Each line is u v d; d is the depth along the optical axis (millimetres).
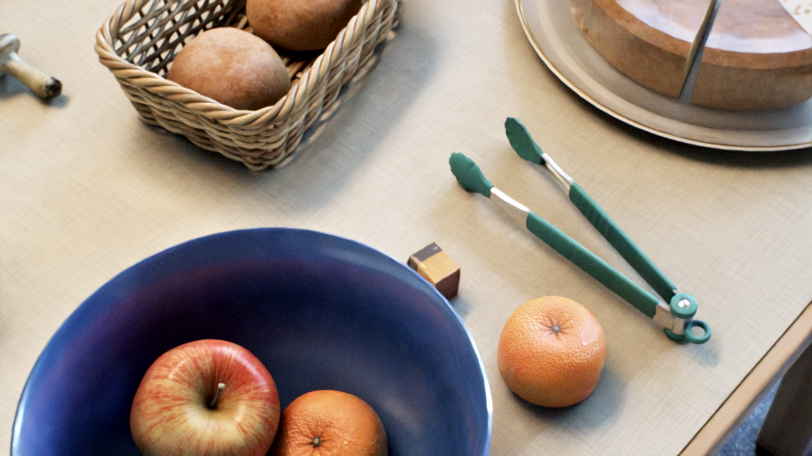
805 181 852
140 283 689
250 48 845
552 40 918
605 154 864
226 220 827
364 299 713
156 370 659
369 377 725
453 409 680
